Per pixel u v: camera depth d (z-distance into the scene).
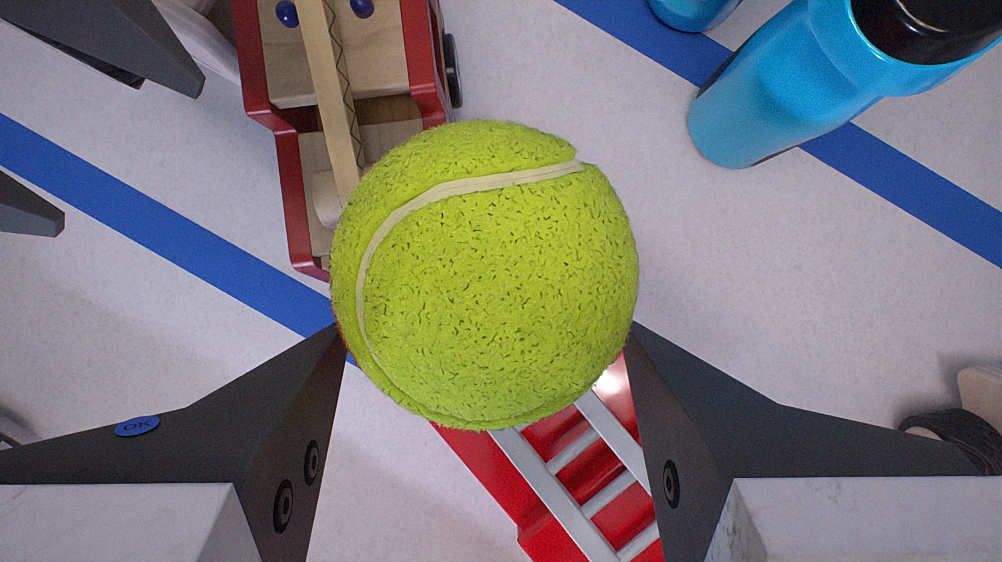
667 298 0.424
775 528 0.069
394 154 0.109
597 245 0.100
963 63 0.222
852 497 0.073
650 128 0.422
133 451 0.081
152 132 0.431
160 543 0.067
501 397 0.101
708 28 0.406
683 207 0.423
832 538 0.068
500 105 0.424
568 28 0.422
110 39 0.125
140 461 0.080
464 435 0.313
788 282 0.422
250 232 0.431
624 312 0.108
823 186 0.420
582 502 0.292
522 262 0.093
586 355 0.102
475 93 0.424
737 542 0.074
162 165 0.431
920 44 0.212
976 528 0.070
